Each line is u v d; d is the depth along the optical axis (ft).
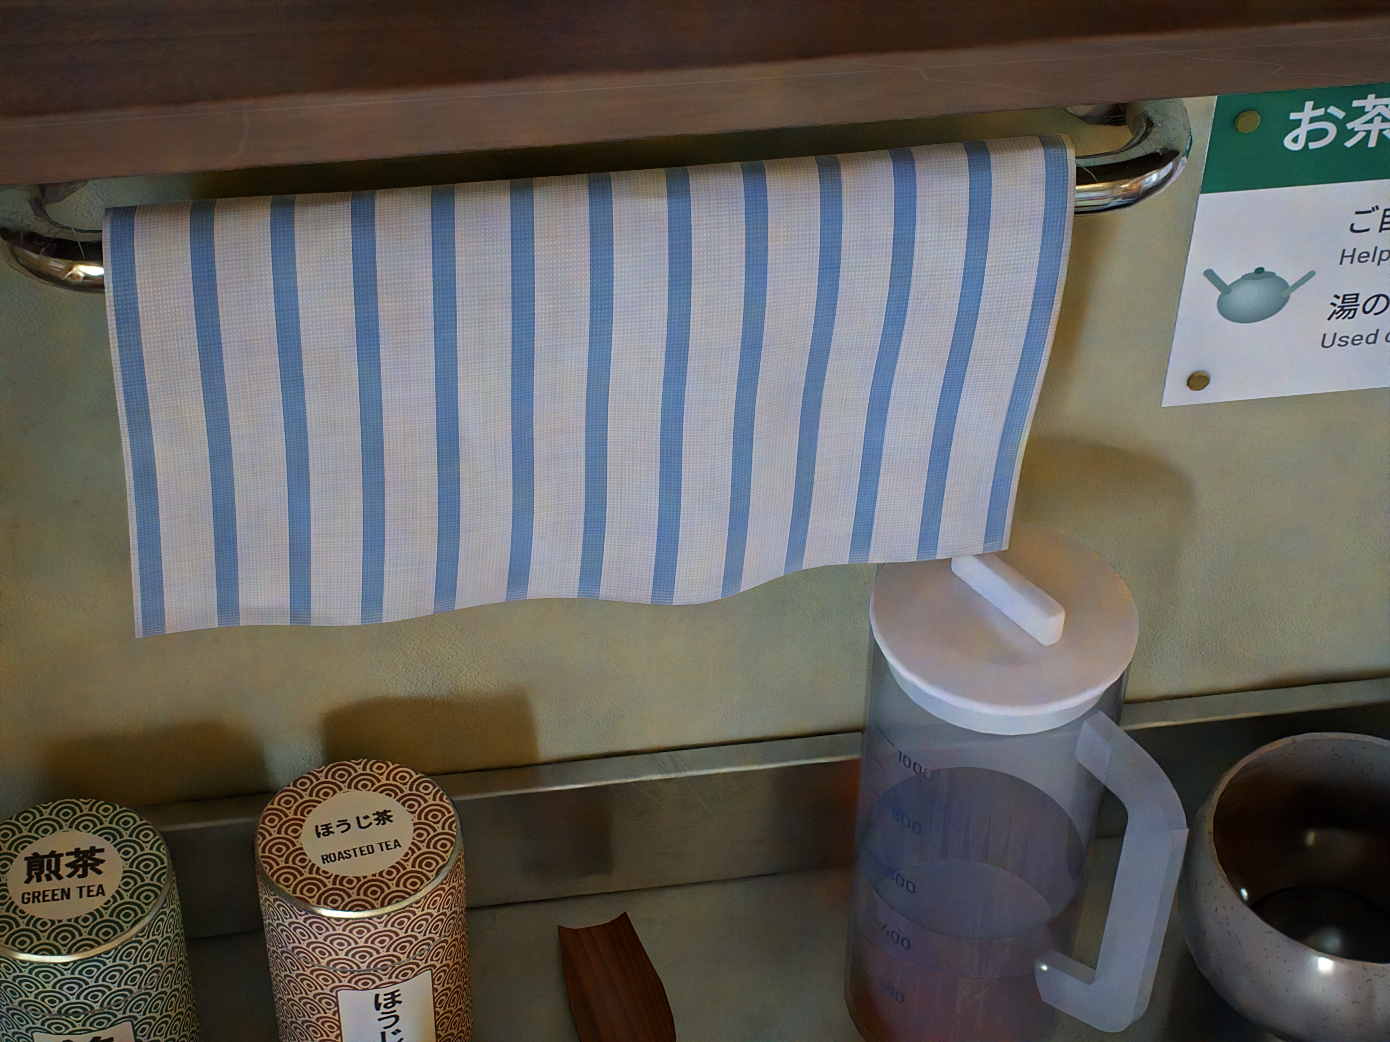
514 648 3.507
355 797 3.377
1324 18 2.175
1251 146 3.136
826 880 3.807
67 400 3.124
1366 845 3.771
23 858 3.297
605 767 3.643
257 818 3.569
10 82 2.072
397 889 3.275
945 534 3.054
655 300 2.750
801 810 3.725
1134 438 3.427
